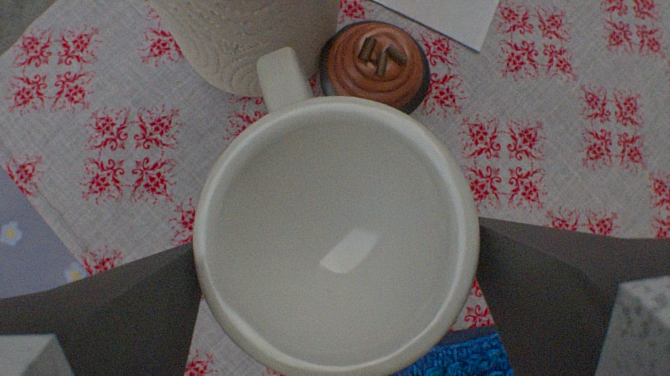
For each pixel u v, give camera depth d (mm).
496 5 278
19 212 250
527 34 277
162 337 73
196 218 93
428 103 270
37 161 253
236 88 247
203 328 250
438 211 95
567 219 271
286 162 110
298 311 113
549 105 276
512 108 275
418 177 100
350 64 215
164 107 261
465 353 244
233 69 217
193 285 92
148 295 69
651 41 289
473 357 242
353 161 117
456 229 86
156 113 261
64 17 261
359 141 103
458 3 276
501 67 278
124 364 58
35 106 256
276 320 101
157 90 262
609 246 60
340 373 85
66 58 260
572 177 274
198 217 93
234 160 93
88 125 257
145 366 64
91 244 251
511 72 278
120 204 254
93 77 260
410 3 274
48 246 250
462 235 85
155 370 68
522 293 70
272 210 120
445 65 268
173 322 79
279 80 100
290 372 86
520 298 71
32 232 250
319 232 132
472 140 271
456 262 85
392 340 86
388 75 211
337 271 129
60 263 249
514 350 74
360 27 226
